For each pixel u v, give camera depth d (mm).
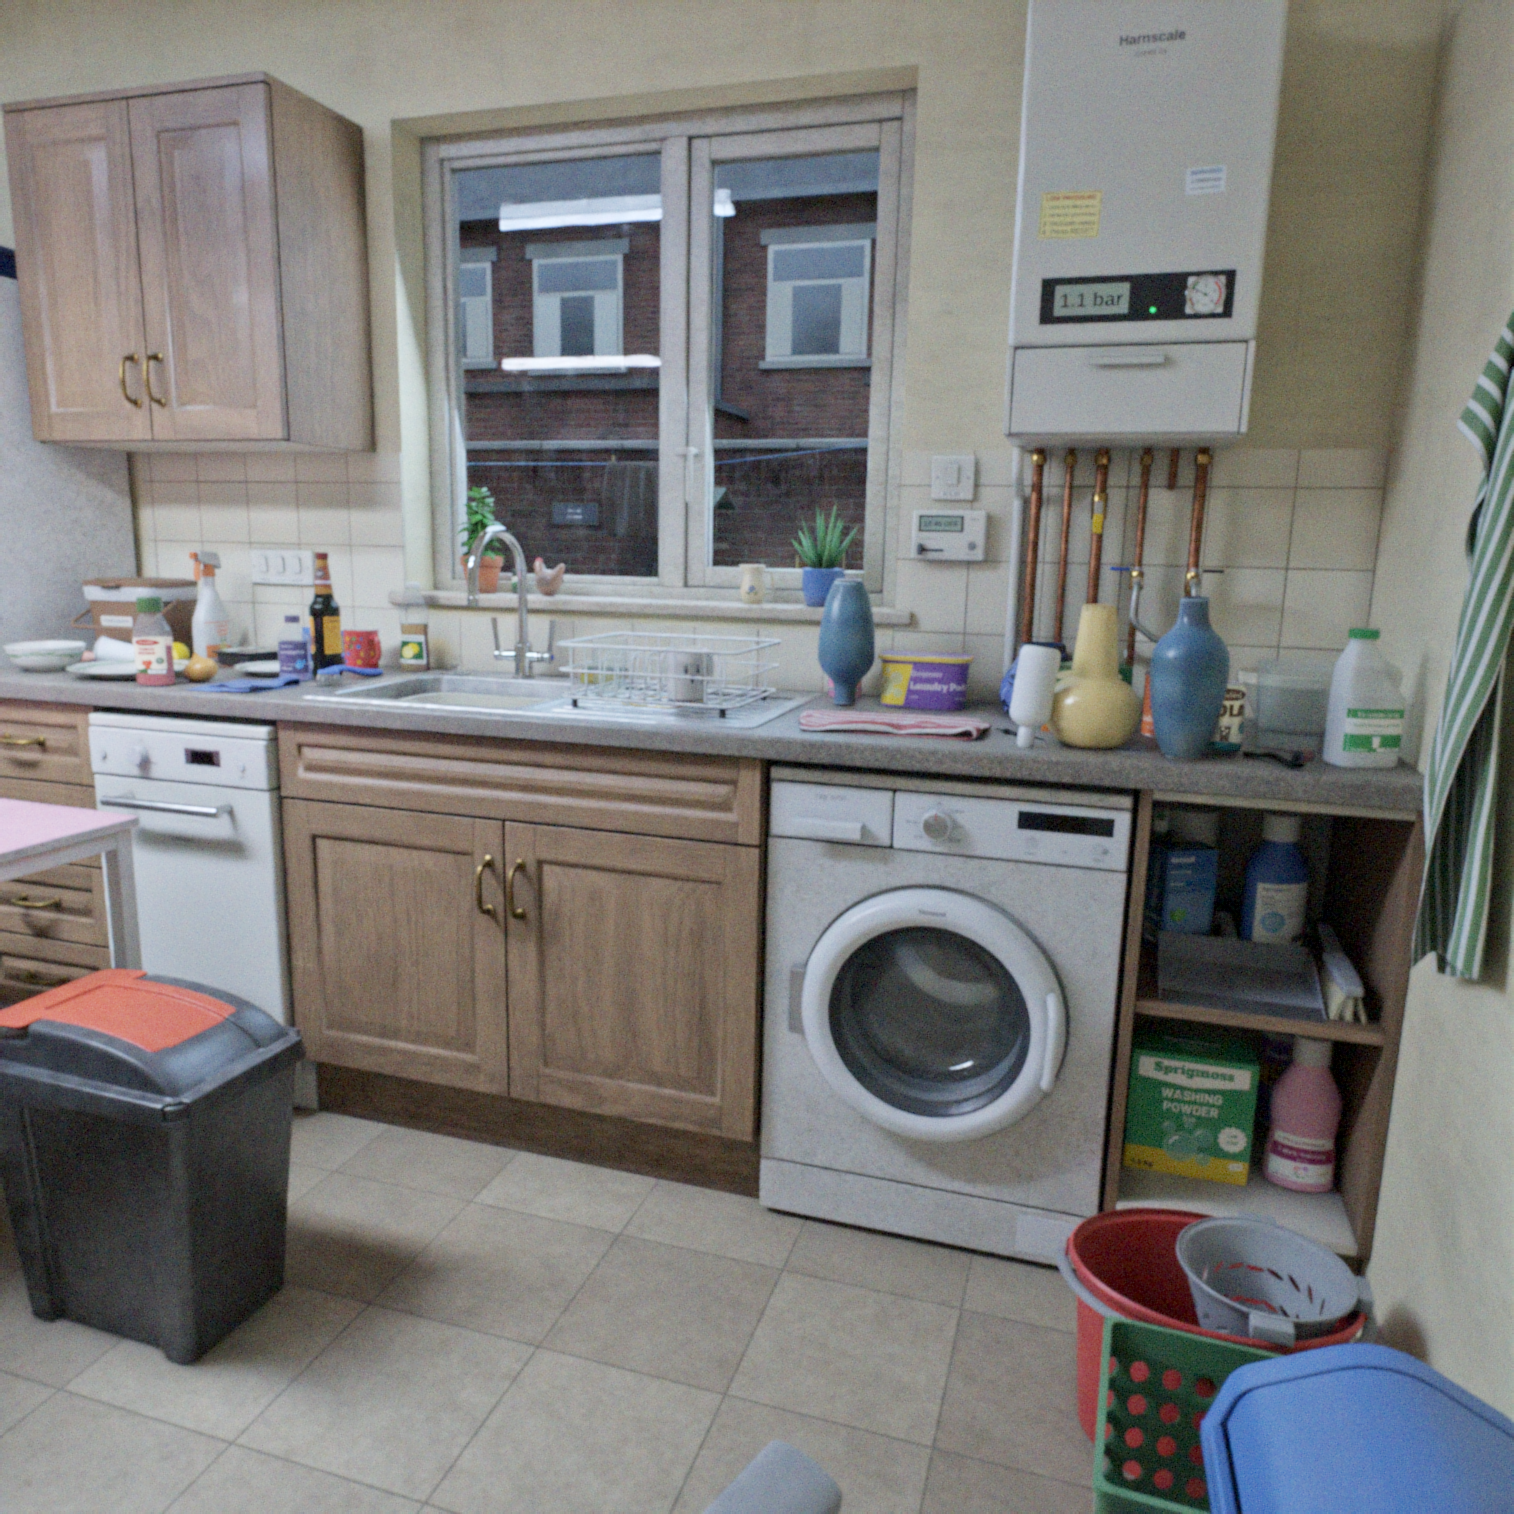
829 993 1932
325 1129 2360
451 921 2169
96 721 2325
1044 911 1836
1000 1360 1731
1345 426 2077
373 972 2247
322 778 2204
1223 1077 1895
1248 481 2135
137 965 2074
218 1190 1673
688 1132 2164
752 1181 2139
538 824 2082
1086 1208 1901
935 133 2203
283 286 2363
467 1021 2203
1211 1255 1598
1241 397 1865
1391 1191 1675
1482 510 1338
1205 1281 1586
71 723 2373
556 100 2420
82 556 2782
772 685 2492
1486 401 1298
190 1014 1739
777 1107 2046
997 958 1833
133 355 2470
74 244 2476
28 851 1837
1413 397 1917
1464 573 1562
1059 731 1830
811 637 2446
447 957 2186
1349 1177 1845
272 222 2322
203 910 2323
